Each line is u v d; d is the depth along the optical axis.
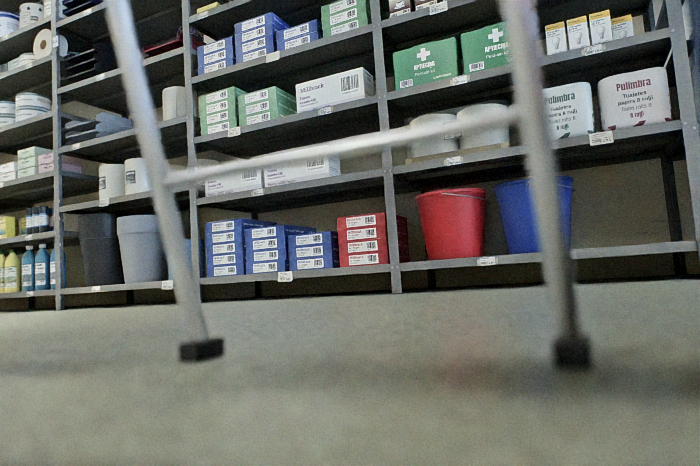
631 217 2.033
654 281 1.583
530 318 0.775
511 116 0.381
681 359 0.404
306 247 2.132
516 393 0.333
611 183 2.070
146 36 3.139
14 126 3.032
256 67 2.370
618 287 1.402
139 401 0.386
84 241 2.762
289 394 0.375
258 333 0.828
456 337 0.620
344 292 2.525
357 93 2.091
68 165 2.955
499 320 0.777
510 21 0.363
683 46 1.559
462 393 0.343
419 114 2.290
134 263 2.618
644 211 2.014
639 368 0.382
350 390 0.375
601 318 0.713
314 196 2.551
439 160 1.881
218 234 2.343
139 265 2.618
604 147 1.851
